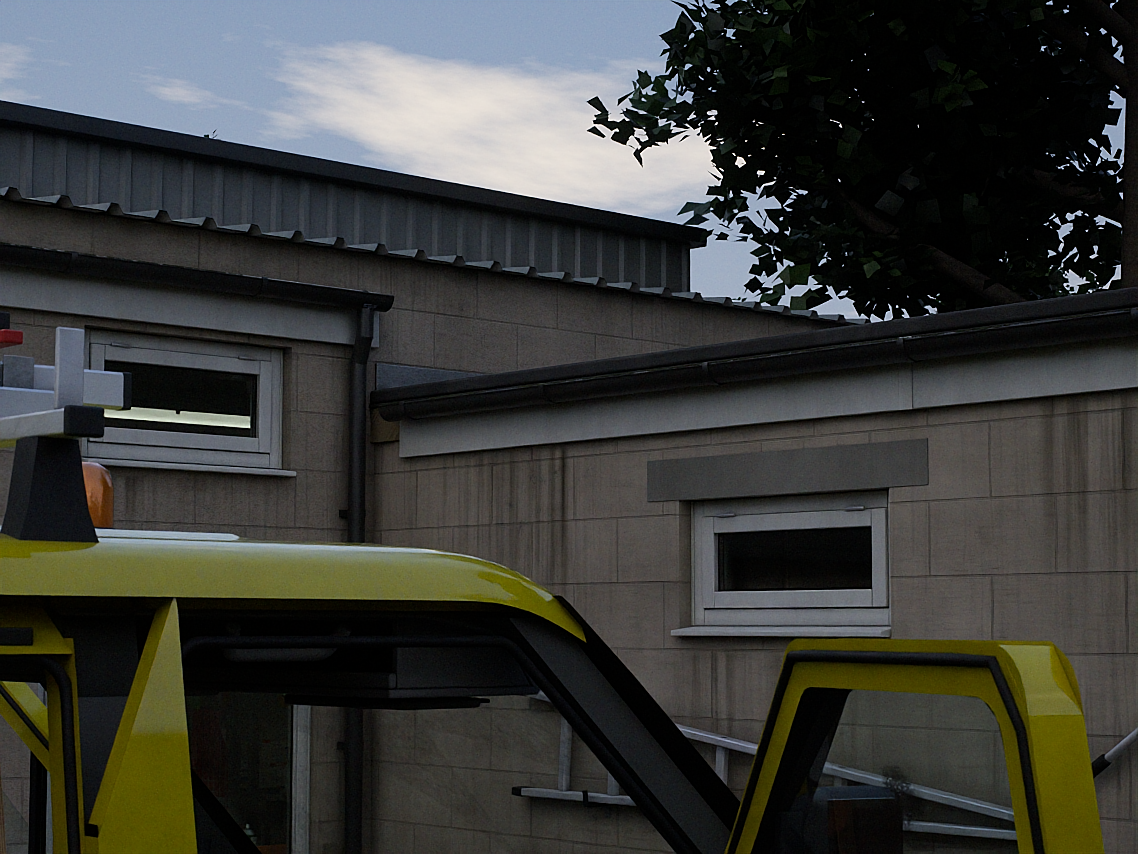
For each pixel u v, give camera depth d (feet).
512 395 24.634
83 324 24.612
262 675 11.455
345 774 26.542
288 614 10.077
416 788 26.250
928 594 20.514
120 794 8.817
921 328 20.664
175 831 8.949
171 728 9.062
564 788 23.936
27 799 23.713
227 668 11.728
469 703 11.498
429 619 10.657
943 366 20.433
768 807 10.253
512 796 24.892
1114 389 18.987
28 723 15.770
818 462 21.664
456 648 10.916
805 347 21.796
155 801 8.921
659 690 23.182
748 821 10.453
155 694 9.051
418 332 27.981
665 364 23.309
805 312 33.060
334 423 26.953
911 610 20.657
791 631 21.611
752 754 21.754
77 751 8.869
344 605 10.213
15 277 23.953
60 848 8.926
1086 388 19.199
